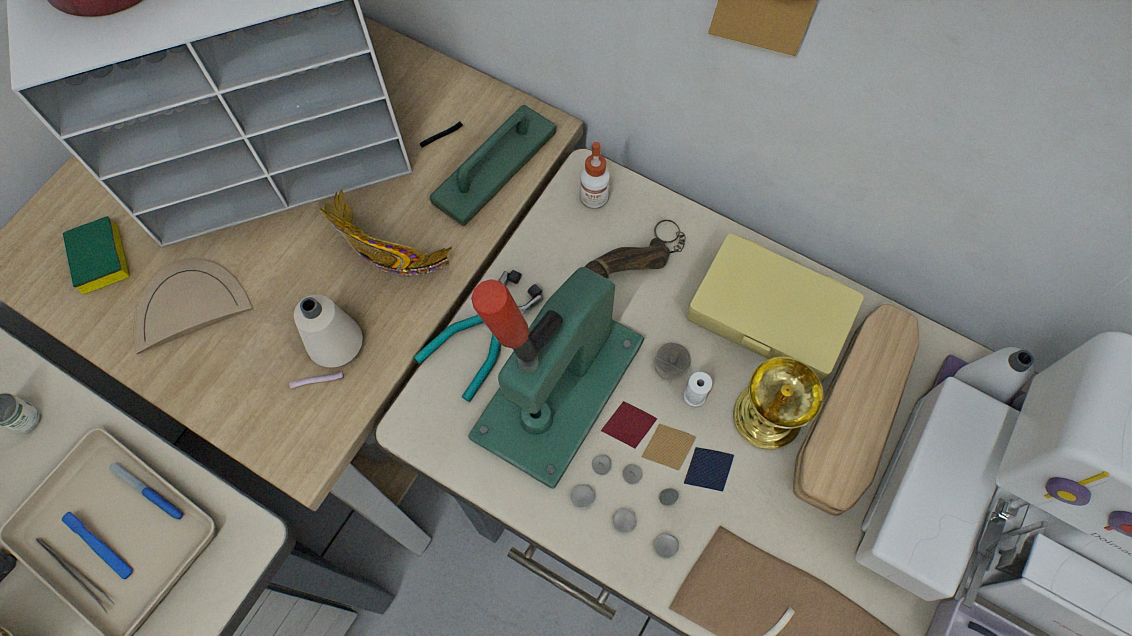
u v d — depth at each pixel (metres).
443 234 0.995
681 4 0.822
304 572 1.038
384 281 0.970
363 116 0.970
